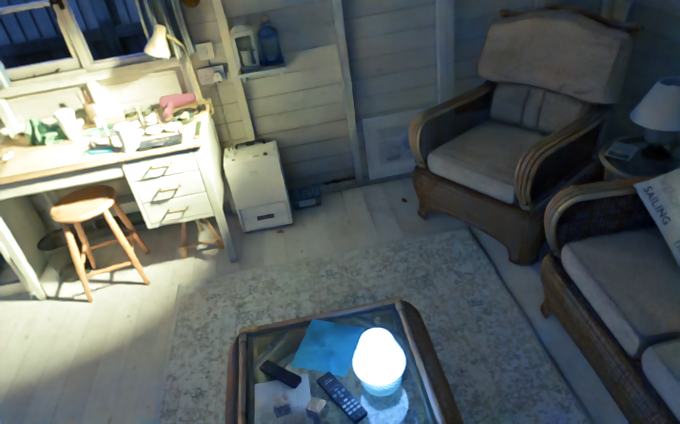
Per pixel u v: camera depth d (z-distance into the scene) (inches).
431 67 114.14
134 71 104.06
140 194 96.40
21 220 111.43
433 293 92.34
